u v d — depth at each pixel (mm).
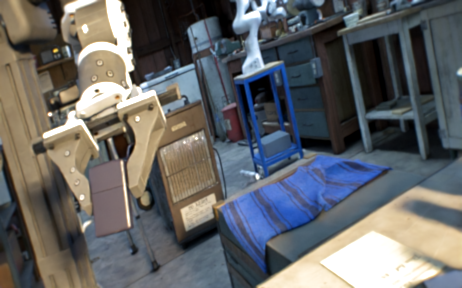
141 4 6546
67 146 467
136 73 6456
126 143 6515
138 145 455
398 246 524
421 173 2820
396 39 3673
